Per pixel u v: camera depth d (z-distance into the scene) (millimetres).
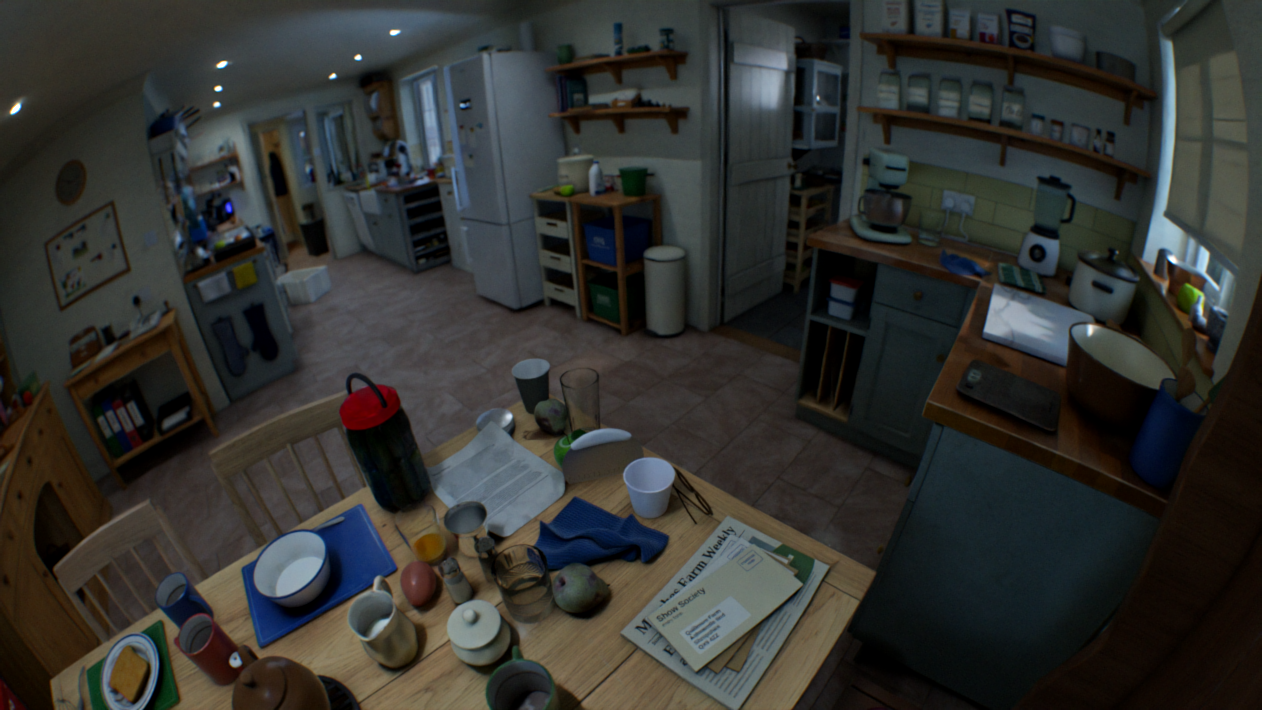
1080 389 733
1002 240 1719
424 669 595
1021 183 1563
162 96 2118
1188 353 524
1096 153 1154
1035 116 1301
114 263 1771
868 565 1559
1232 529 239
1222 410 247
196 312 2335
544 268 3513
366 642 549
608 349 3022
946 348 1609
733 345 3001
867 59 1786
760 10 2761
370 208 4794
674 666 597
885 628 1125
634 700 564
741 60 2430
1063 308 1151
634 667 607
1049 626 764
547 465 978
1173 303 786
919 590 1003
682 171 2783
